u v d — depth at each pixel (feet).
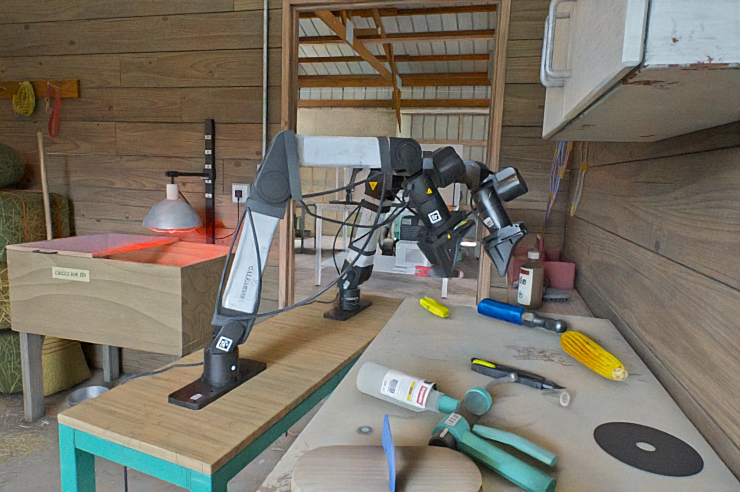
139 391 2.745
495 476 1.808
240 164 8.177
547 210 6.634
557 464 1.901
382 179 4.055
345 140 2.808
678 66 1.180
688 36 1.162
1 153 8.411
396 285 17.911
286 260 8.187
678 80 1.331
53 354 8.441
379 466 1.586
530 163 6.956
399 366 2.819
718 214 2.193
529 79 6.821
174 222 7.058
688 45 1.164
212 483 2.108
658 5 1.171
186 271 6.475
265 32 7.675
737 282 1.980
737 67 1.164
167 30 8.231
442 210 3.018
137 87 8.536
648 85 1.413
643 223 3.286
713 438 2.092
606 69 1.396
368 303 4.696
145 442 2.240
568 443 2.057
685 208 2.579
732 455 1.926
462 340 3.316
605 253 4.343
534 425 2.198
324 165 2.806
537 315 3.610
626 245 3.681
